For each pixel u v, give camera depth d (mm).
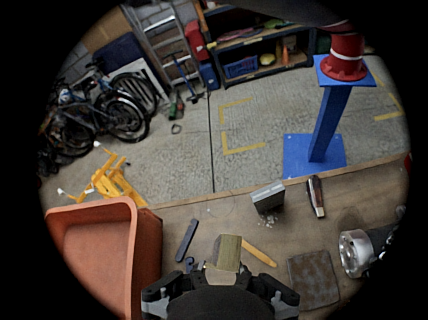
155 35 1836
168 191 1610
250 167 1487
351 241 269
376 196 355
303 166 1342
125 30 1687
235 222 426
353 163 1242
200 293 90
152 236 407
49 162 2535
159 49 1990
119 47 1739
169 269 411
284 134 1539
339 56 583
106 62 1859
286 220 394
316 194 390
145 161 1901
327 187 402
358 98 1509
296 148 1437
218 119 1894
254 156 1530
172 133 1988
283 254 361
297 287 305
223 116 1894
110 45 1730
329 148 1349
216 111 1968
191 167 1672
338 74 636
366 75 607
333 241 342
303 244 358
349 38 499
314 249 347
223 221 436
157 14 1637
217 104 2024
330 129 958
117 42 1695
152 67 2061
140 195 1684
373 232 269
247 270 192
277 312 112
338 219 360
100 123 1940
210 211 459
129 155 2037
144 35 1688
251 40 1615
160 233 450
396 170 363
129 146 2123
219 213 449
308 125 1527
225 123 1833
